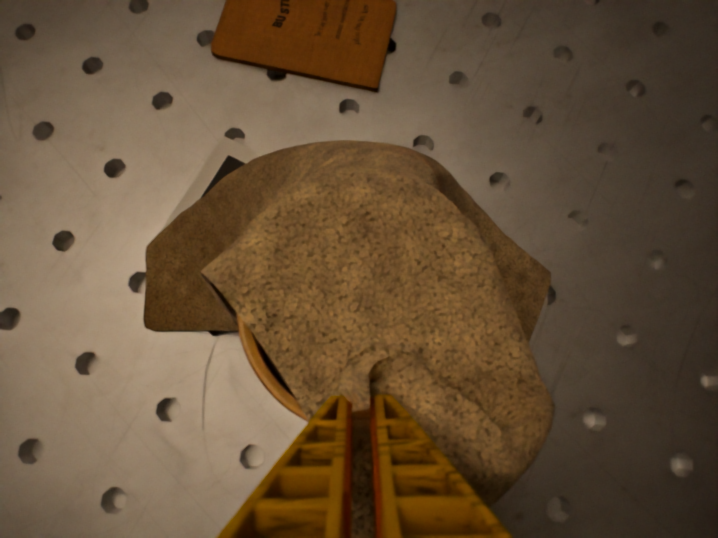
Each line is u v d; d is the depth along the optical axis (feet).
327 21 1.026
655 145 1.002
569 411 0.876
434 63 1.028
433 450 0.311
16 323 0.917
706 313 0.925
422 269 0.474
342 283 0.470
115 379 0.863
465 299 0.466
